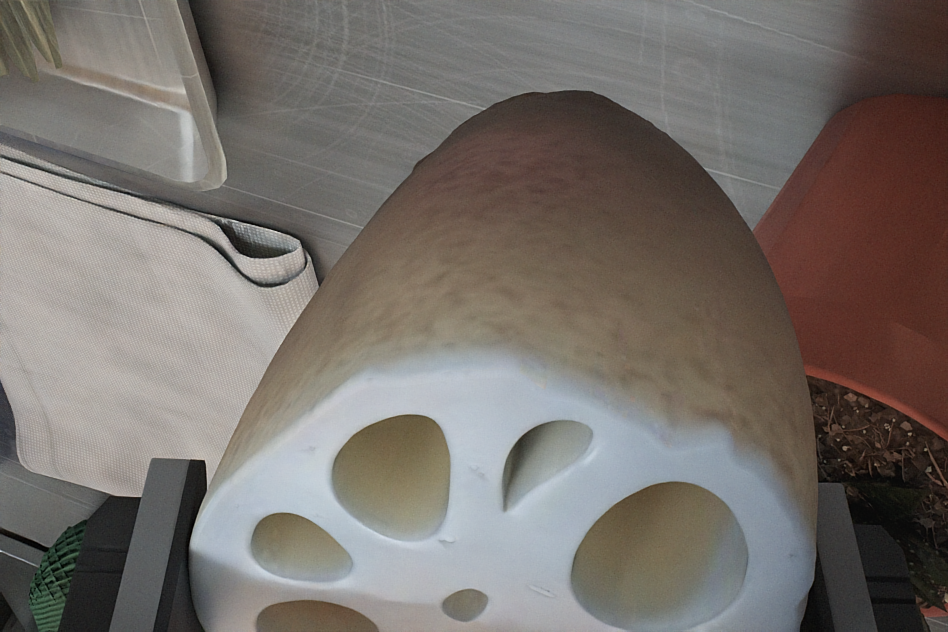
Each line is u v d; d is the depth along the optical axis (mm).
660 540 240
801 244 384
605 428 207
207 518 235
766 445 210
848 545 238
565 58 456
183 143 546
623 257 223
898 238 377
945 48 393
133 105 556
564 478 214
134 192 603
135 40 537
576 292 215
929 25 391
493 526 223
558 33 450
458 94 486
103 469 766
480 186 235
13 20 527
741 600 222
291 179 554
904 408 349
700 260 227
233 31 513
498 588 231
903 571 239
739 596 222
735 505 211
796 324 364
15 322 711
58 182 614
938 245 376
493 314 212
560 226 225
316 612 255
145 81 551
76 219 624
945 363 357
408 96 497
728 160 455
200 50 518
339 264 253
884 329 359
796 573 216
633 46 441
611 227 227
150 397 704
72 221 627
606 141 251
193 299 630
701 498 242
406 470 236
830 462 366
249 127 544
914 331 359
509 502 221
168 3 480
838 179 396
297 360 233
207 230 590
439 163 253
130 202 602
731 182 460
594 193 233
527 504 219
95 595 238
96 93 561
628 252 224
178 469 253
